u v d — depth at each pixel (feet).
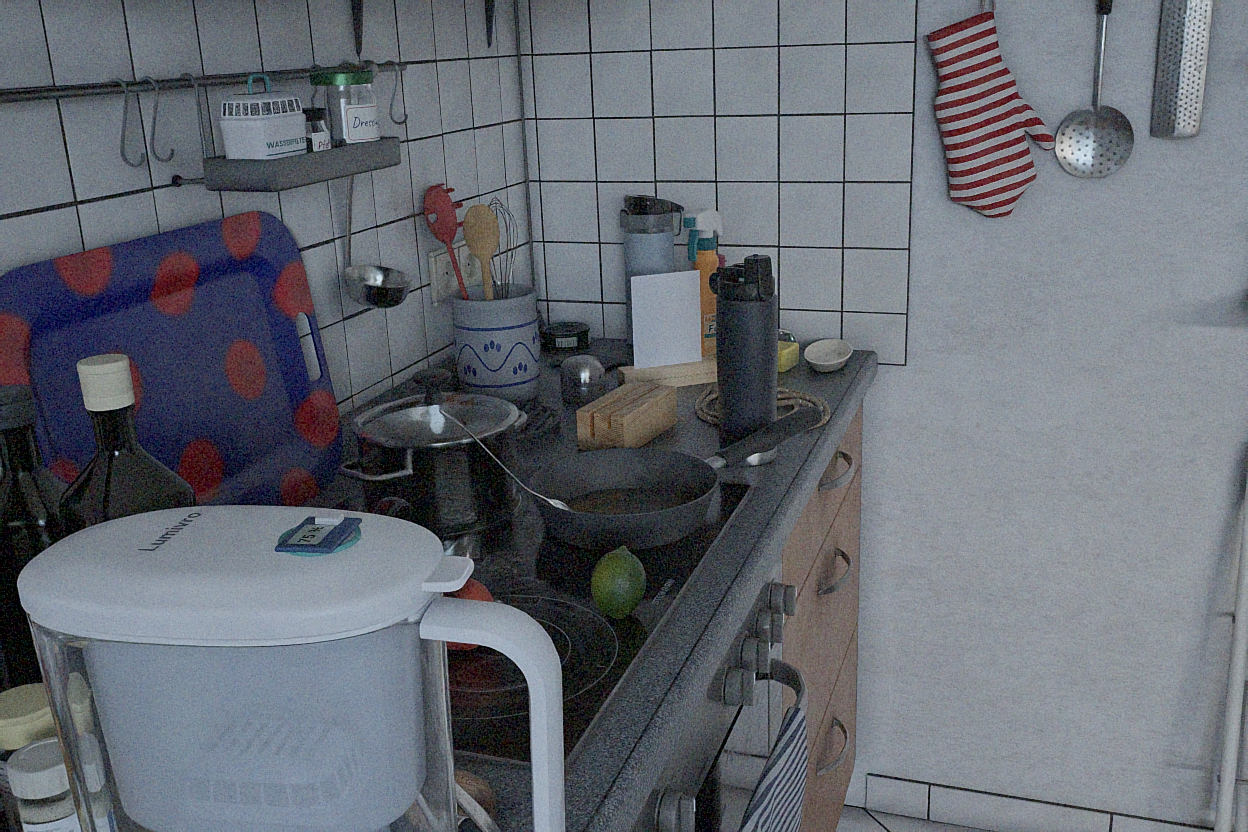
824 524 5.421
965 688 6.709
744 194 6.263
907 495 6.482
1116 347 5.899
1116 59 5.520
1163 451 5.974
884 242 6.099
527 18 6.364
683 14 6.089
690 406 5.475
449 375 4.240
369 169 4.353
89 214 3.652
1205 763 6.384
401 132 5.353
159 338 3.937
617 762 2.820
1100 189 5.708
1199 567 6.086
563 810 1.928
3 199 3.353
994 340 6.083
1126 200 5.685
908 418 6.352
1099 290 5.846
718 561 3.866
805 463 4.703
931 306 6.136
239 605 1.679
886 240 6.092
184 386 4.030
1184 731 6.369
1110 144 5.620
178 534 1.862
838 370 5.953
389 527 1.885
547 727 1.815
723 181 6.282
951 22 5.703
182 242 3.983
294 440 4.556
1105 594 6.287
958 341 6.144
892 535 6.579
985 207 5.785
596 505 4.283
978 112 5.641
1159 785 6.505
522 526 4.166
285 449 4.506
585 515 3.854
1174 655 6.264
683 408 5.450
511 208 6.482
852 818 7.063
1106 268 5.805
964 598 6.551
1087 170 5.676
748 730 4.194
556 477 4.323
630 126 6.354
